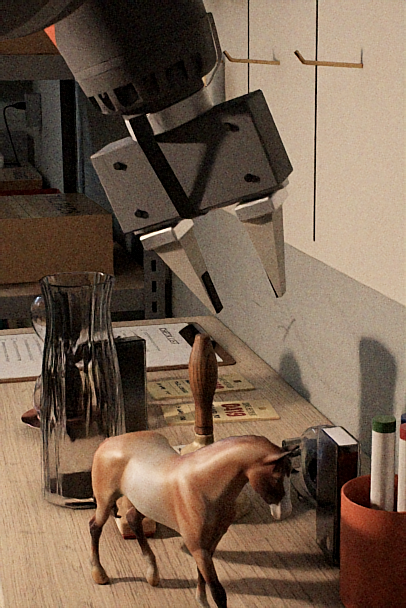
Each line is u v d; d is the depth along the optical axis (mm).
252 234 791
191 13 740
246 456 715
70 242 2030
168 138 778
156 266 1968
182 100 759
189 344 1504
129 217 816
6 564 879
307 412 1237
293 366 1330
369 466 1076
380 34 969
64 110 3054
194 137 770
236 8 1408
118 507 945
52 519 962
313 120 1152
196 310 1817
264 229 786
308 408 1251
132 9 718
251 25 1348
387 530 768
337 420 1192
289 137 1232
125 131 2372
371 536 773
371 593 782
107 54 730
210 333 1583
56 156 3711
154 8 722
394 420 791
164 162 776
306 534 928
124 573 862
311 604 811
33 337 1554
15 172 2836
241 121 753
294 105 1209
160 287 1978
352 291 1125
